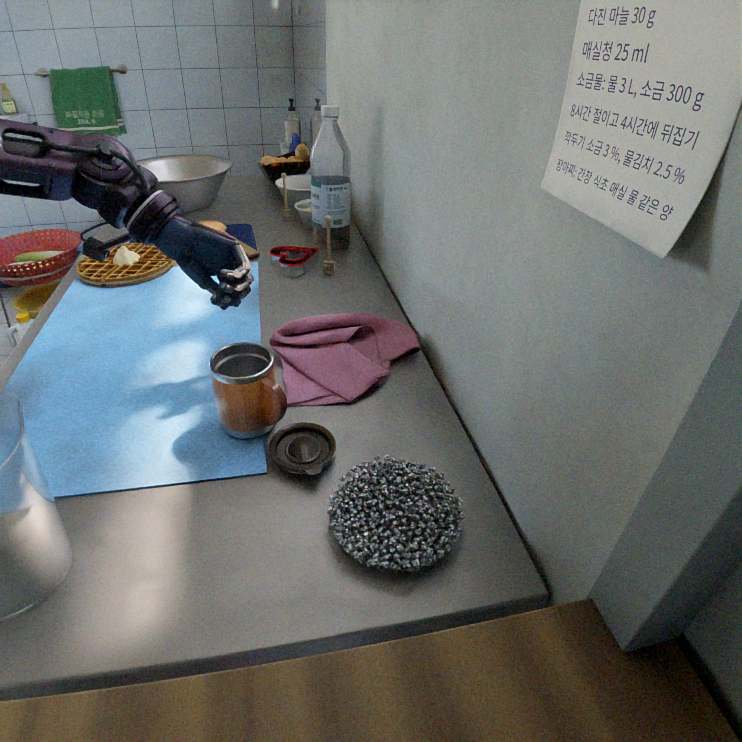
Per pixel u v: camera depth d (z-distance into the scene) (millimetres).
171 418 573
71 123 2443
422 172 659
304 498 486
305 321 705
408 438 562
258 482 501
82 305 793
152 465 511
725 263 225
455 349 601
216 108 2639
